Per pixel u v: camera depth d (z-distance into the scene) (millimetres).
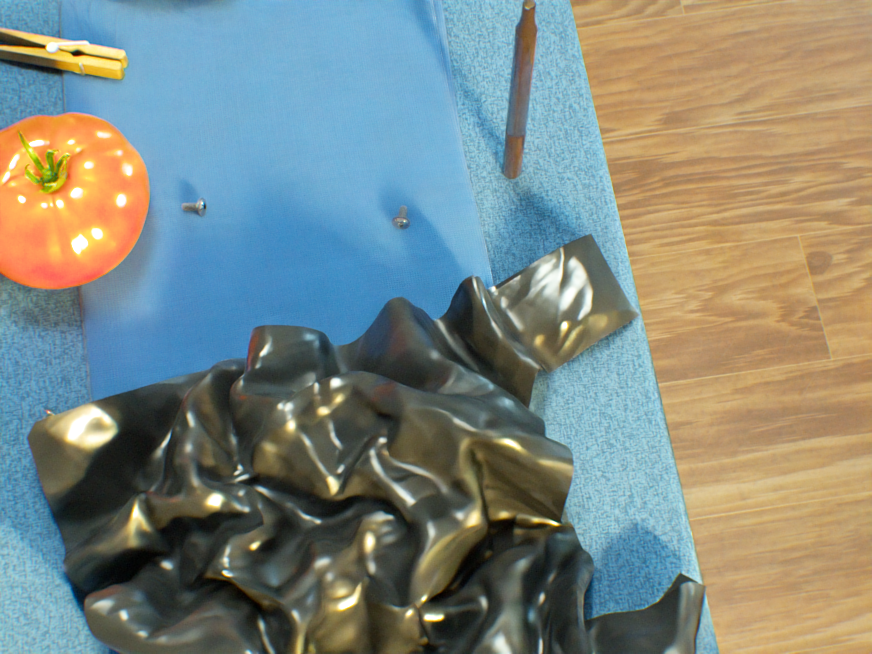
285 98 885
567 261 830
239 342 830
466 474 735
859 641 1645
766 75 1897
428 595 738
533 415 769
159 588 757
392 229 854
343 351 824
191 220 856
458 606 750
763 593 1663
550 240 854
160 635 720
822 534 1687
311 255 849
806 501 1701
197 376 818
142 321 834
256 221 856
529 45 757
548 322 827
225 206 859
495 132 879
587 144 876
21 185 799
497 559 759
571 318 827
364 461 752
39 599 781
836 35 1918
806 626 1650
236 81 889
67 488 785
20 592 782
